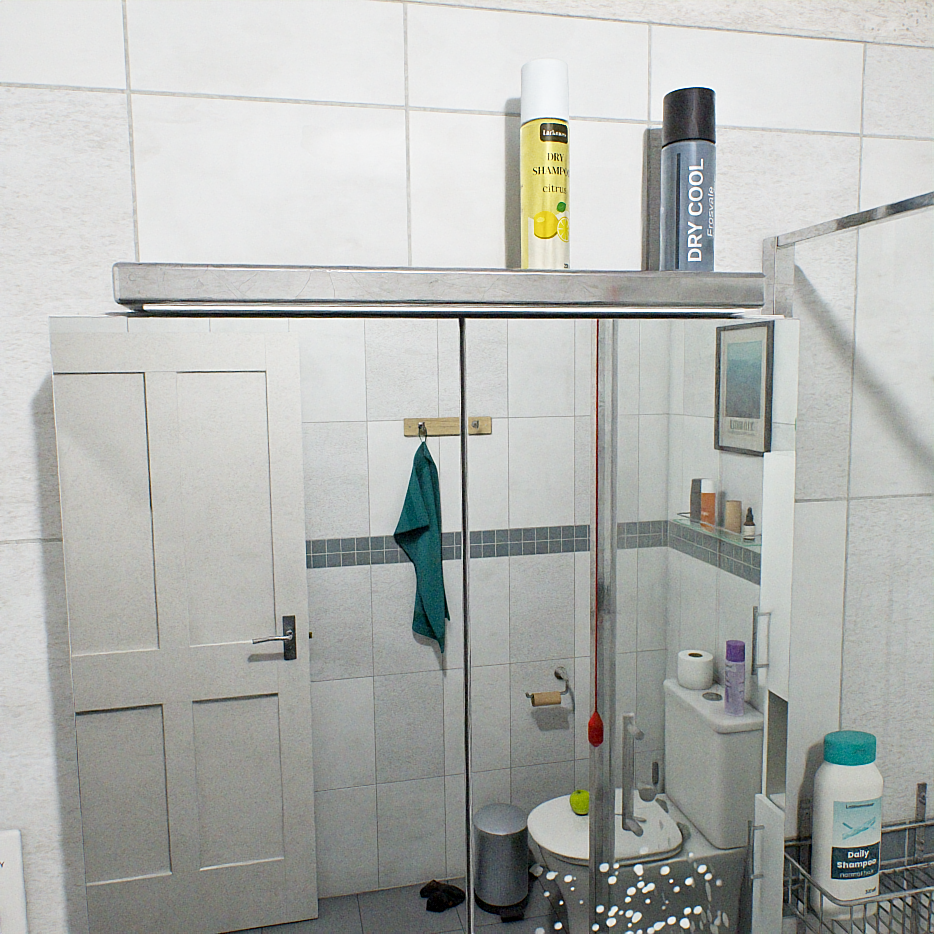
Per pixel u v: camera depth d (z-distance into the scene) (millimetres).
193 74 732
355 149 769
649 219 841
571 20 802
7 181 708
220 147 743
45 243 719
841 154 881
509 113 799
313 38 751
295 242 765
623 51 817
